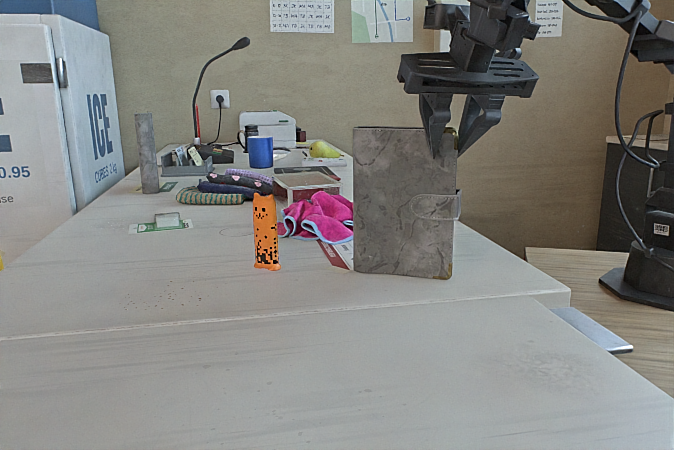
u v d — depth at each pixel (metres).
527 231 2.957
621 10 0.801
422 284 0.670
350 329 0.549
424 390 0.436
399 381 0.450
